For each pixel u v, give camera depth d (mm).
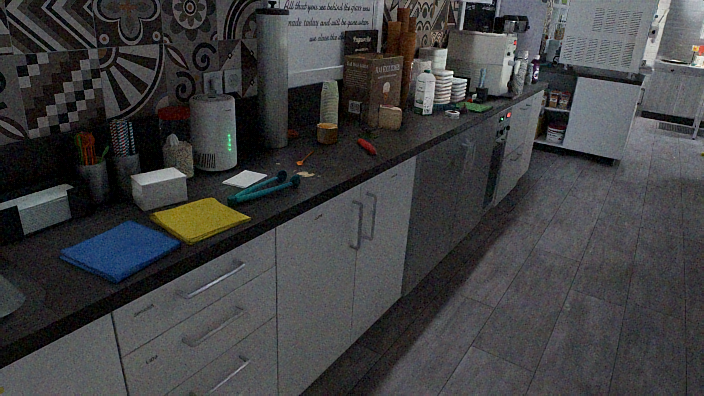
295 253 1441
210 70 1629
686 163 5177
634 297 2613
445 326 2302
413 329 2269
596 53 4696
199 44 1561
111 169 1313
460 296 2547
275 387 1547
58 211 1137
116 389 994
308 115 2135
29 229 1085
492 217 3526
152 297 1016
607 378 2011
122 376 999
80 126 1296
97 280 935
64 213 1152
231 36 1666
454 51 3136
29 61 1140
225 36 1644
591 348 2194
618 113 4664
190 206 1251
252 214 1260
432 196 2254
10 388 793
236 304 1264
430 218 2311
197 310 1145
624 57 4564
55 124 1236
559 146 5090
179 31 1483
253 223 1211
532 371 2037
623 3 4428
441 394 1893
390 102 2377
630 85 4528
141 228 1119
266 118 1758
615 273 2851
